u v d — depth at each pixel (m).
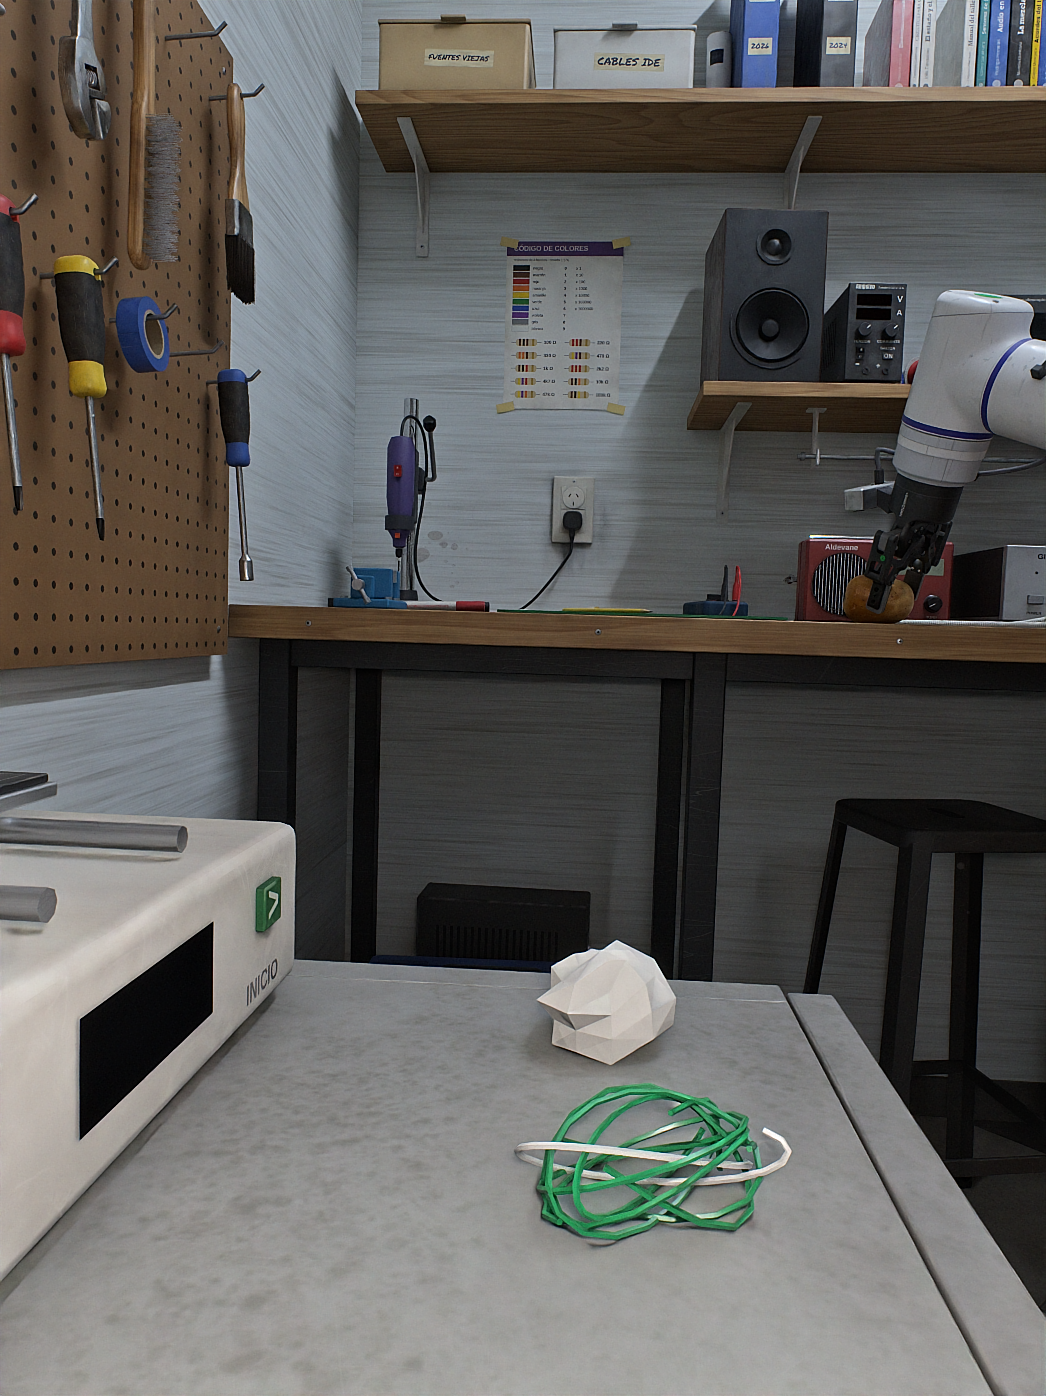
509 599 1.844
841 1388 0.176
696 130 1.619
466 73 1.574
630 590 1.828
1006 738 1.799
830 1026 0.344
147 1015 0.237
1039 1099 1.832
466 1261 0.208
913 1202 0.238
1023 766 1.801
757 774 1.834
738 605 1.555
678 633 1.174
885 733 1.814
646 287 1.790
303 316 1.505
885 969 1.842
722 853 1.849
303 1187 0.233
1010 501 1.771
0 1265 0.182
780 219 1.537
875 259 1.759
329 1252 0.210
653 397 1.802
